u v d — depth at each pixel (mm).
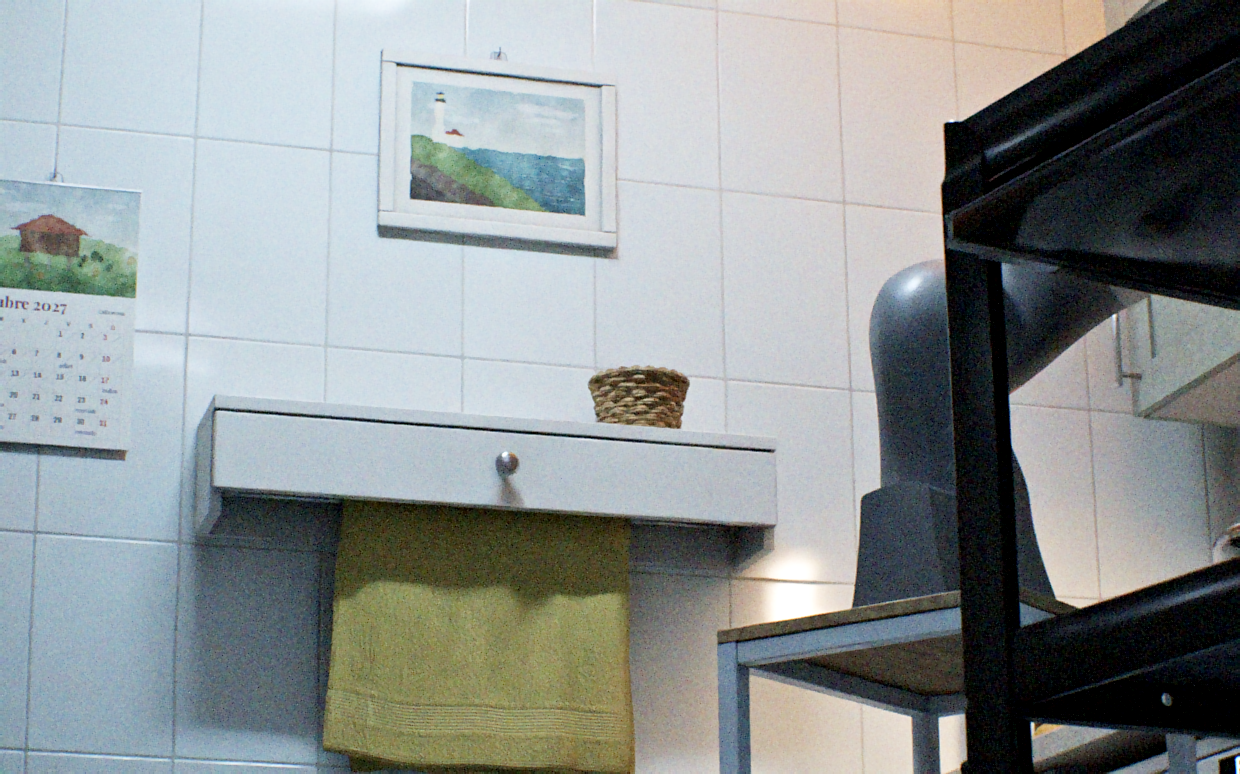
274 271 3887
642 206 4089
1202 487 4245
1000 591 1838
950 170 1960
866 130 4241
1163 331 4063
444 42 4067
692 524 3921
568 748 3714
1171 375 4012
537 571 3775
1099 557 4155
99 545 3701
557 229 4019
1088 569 4144
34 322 3750
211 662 3703
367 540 3708
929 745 3286
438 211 3978
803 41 4252
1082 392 4227
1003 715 1816
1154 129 1691
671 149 4130
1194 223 1845
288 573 3770
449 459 3717
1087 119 1830
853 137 4231
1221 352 3869
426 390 3906
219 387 3815
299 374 3855
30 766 3589
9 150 3818
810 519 4028
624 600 3796
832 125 4225
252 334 3851
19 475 3694
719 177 4141
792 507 4025
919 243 4213
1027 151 1886
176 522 3742
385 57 4012
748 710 2977
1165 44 1760
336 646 3670
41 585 3661
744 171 4157
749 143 4173
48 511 3692
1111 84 1806
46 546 3678
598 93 4108
